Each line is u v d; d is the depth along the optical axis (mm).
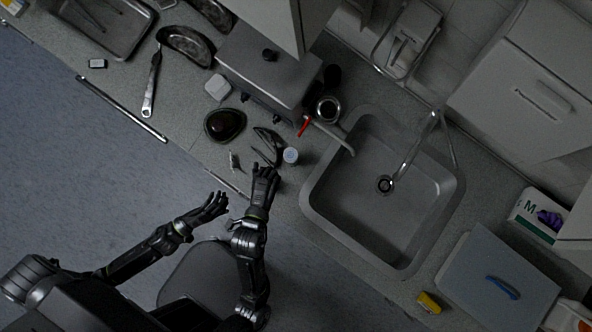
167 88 1341
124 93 1330
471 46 974
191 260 1945
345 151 1549
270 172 1102
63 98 2188
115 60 1334
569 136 809
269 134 1311
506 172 1408
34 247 2133
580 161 1107
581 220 734
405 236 1549
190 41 1354
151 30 1349
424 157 1425
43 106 2178
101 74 1328
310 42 753
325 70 1299
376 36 1220
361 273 1351
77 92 2195
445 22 958
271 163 1351
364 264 1353
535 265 1396
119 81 1331
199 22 1362
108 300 974
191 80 1348
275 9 626
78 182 2168
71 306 877
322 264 2235
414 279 1363
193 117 1342
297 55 744
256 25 743
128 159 2194
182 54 1317
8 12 1319
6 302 2107
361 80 1390
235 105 1354
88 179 2173
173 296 1929
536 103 783
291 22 630
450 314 1364
